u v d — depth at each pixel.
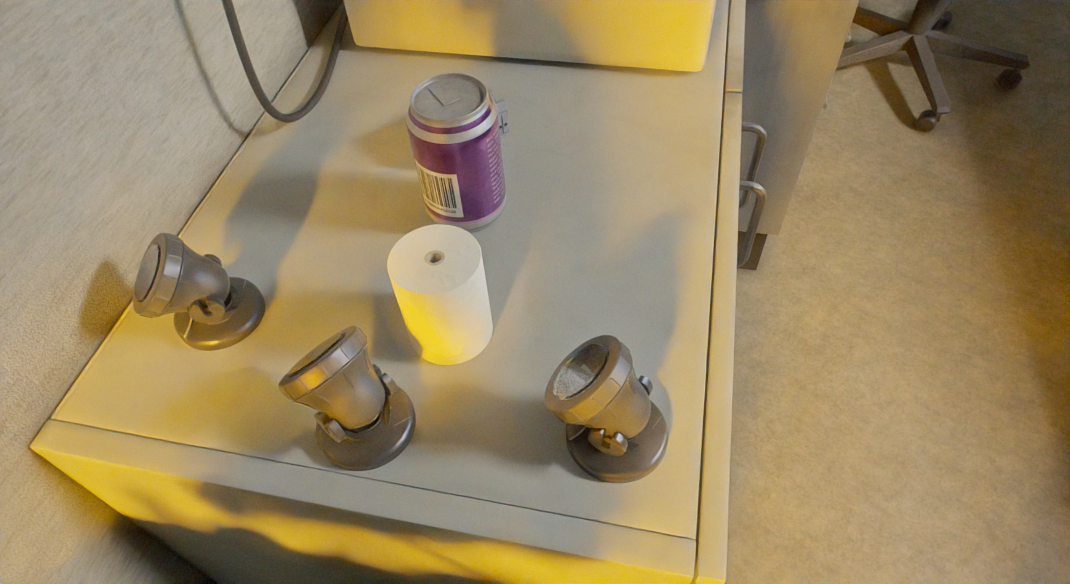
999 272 1.584
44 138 0.445
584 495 0.420
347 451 0.433
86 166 0.480
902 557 1.206
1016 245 1.631
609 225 0.559
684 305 0.506
